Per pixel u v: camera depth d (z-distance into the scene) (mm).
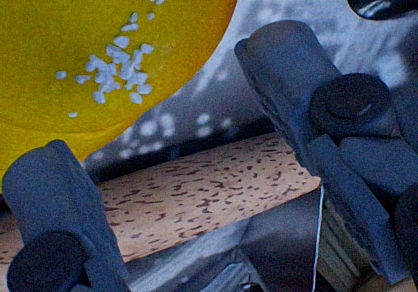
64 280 161
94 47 193
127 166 333
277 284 399
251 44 180
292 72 173
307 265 373
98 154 319
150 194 319
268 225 392
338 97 166
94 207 175
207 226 329
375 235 153
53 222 169
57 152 180
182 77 215
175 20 198
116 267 177
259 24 304
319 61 175
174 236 324
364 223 152
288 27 181
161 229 320
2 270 301
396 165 157
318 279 501
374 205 153
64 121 210
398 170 156
